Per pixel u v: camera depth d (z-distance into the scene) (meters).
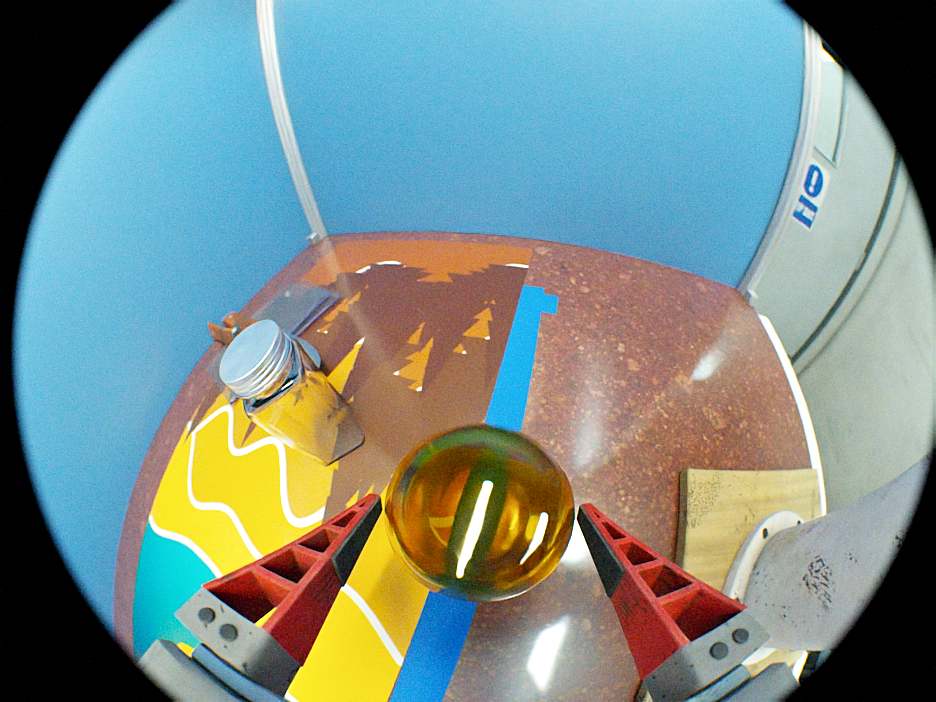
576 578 0.110
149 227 0.120
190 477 0.138
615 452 0.160
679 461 0.148
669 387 0.189
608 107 0.185
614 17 0.088
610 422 0.175
